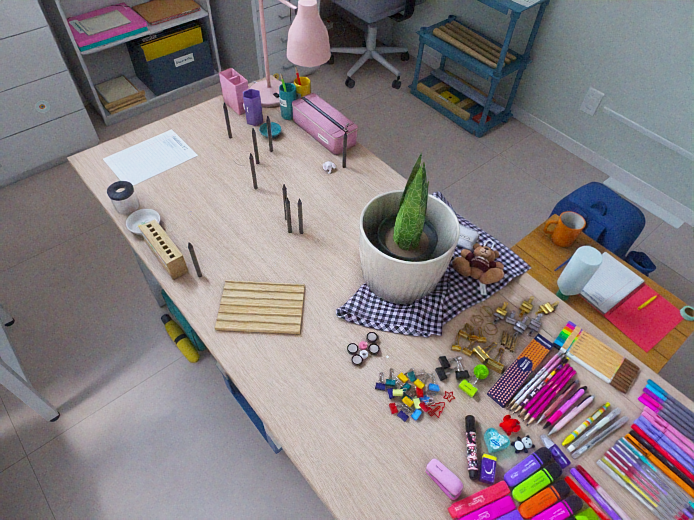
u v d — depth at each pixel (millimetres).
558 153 2625
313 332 1052
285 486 1559
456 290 1126
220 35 2795
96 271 2039
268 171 1356
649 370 1028
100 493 1526
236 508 1515
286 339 1040
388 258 962
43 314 1905
